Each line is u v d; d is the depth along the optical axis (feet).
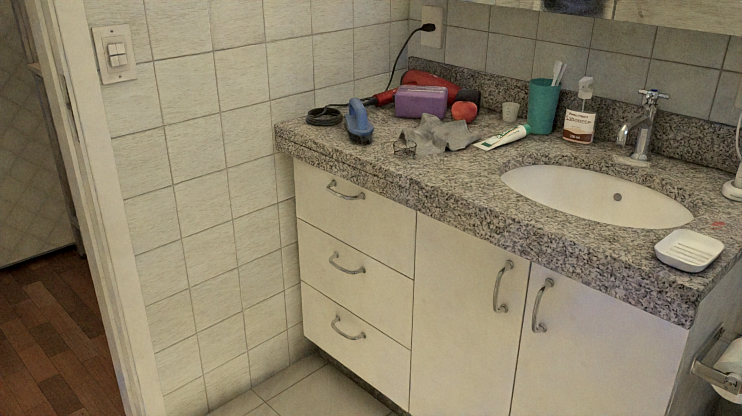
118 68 4.237
